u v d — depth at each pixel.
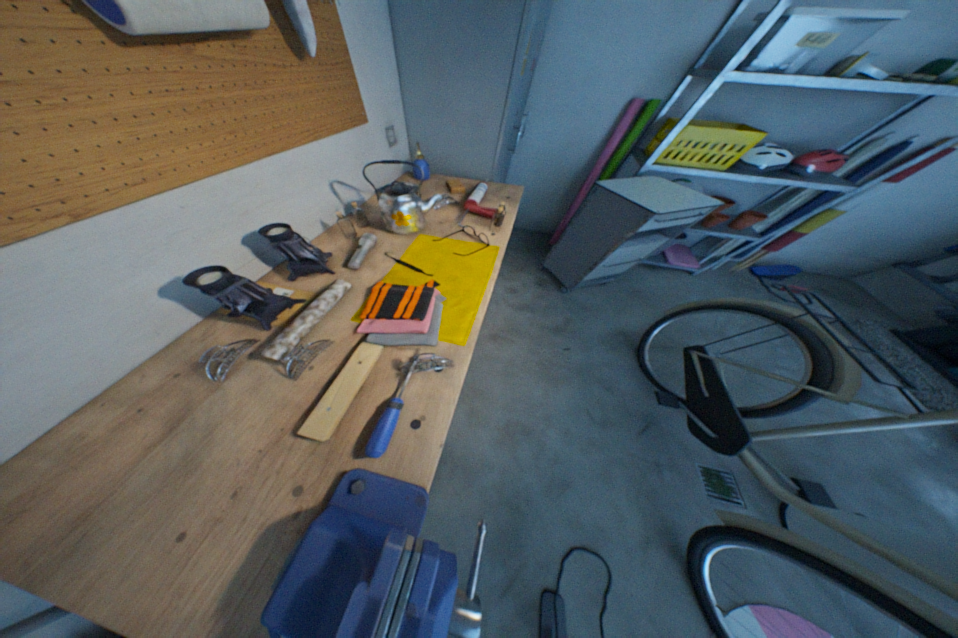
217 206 0.436
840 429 0.640
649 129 1.353
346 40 0.575
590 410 1.138
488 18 0.639
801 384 0.715
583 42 1.113
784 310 0.843
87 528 0.267
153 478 0.299
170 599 0.236
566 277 1.592
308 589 0.204
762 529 0.649
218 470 0.307
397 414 0.346
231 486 0.297
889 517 0.909
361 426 0.349
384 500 0.284
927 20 0.874
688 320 1.562
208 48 0.345
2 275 0.265
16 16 0.221
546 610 0.717
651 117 1.306
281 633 0.189
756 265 2.028
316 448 0.328
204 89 0.355
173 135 0.340
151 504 0.282
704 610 0.724
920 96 1.032
